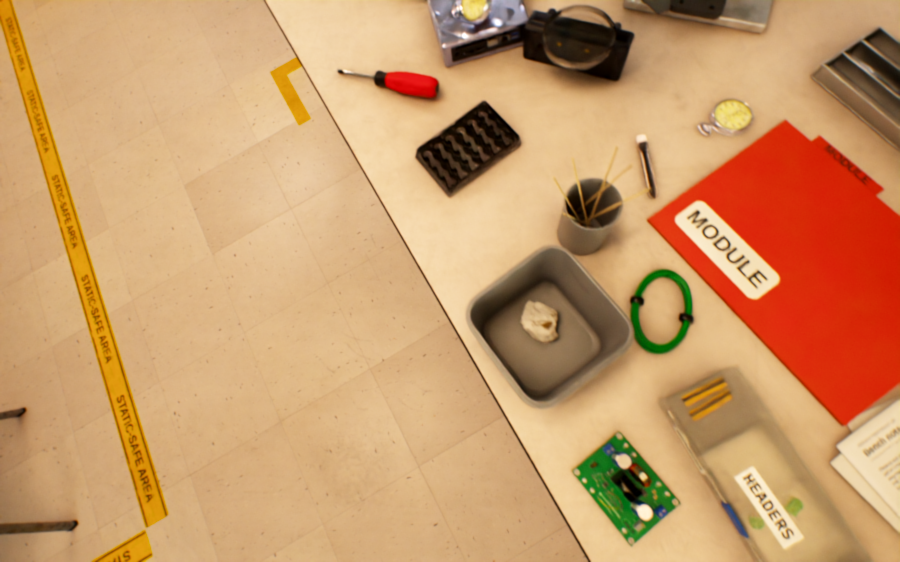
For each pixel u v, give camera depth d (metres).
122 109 1.853
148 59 1.912
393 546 1.266
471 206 0.641
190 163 1.731
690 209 0.593
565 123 0.657
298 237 1.579
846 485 0.490
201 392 1.468
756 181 0.591
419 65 0.721
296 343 1.471
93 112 1.870
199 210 1.665
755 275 0.559
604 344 0.545
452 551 1.243
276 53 1.826
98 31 2.000
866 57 0.611
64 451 1.475
